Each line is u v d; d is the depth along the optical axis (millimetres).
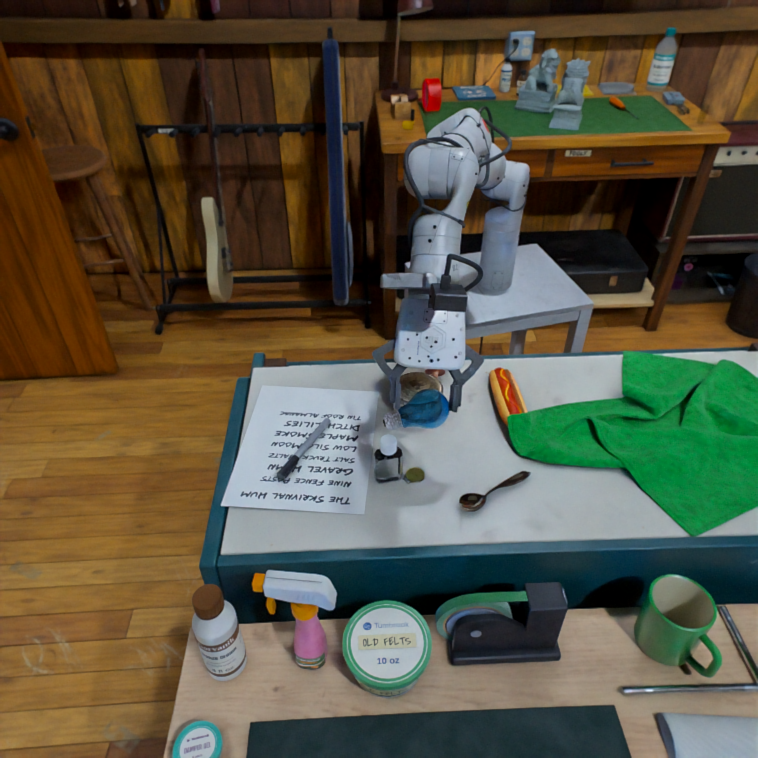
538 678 845
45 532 1979
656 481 984
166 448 2249
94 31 2466
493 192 1558
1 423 2353
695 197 2385
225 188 2924
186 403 2431
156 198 2807
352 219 3049
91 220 2994
